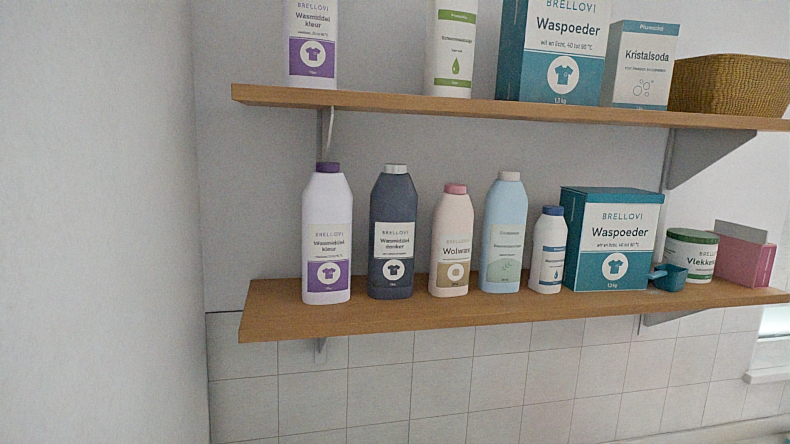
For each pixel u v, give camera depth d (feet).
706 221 3.699
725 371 4.090
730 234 3.282
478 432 3.534
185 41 2.338
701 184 3.606
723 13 3.324
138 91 1.603
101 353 1.278
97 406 1.250
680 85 2.900
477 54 2.924
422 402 3.346
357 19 2.695
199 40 2.510
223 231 2.758
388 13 2.732
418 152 2.963
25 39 0.915
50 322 1.006
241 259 2.820
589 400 3.753
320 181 2.349
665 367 3.892
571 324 3.540
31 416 0.931
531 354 3.504
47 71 0.998
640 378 3.845
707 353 3.984
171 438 2.030
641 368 3.824
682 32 3.271
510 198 2.648
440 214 2.563
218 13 2.506
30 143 0.931
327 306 2.456
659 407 3.975
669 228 3.335
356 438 3.269
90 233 1.211
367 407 3.238
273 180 2.769
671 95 2.983
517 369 3.501
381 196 2.457
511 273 2.746
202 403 2.754
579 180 3.315
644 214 2.828
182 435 2.238
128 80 1.503
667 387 3.948
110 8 1.353
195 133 2.580
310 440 3.178
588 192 2.729
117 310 1.398
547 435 3.718
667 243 3.256
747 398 4.241
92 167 1.225
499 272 2.732
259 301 2.481
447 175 3.047
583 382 3.696
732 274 3.206
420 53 2.831
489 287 2.757
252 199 2.761
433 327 2.386
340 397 3.167
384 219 2.480
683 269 3.004
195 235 2.568
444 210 2.553
